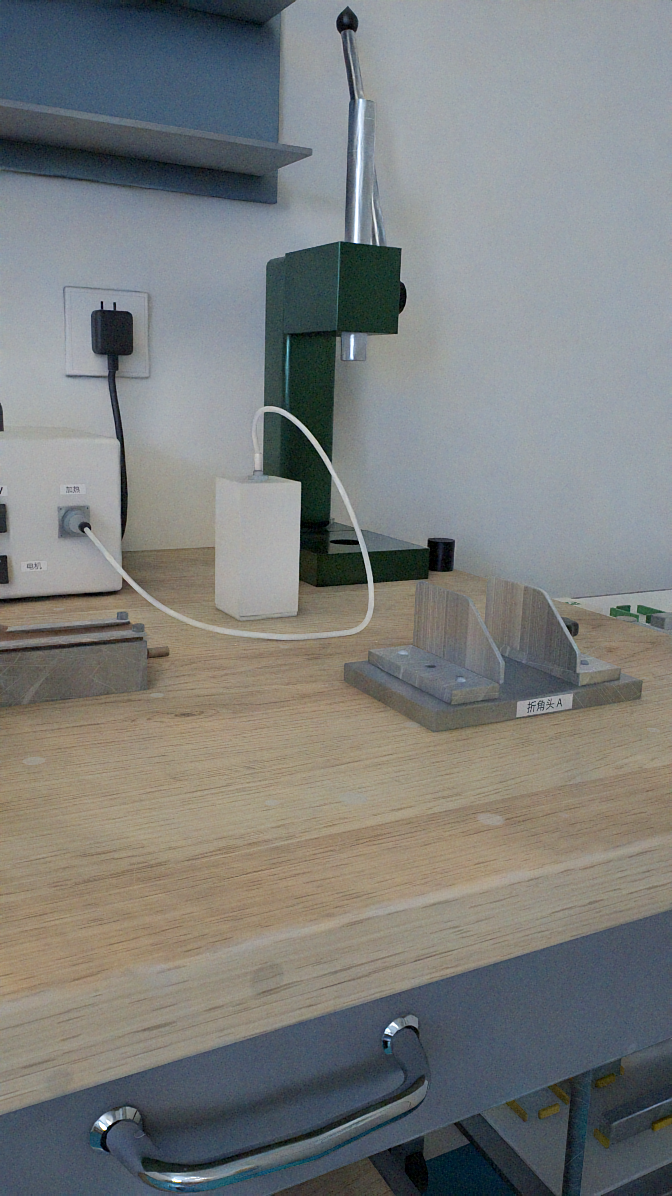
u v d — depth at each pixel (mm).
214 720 531
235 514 741
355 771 468
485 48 1123
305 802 432
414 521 1208
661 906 420
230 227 1025
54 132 865
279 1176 423
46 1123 365
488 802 438
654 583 1427
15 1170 363
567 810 433
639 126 1248
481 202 1161
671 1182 1109
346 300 875
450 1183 1351
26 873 362
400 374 1157
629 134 1243
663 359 1347
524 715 552
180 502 1061
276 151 906
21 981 298
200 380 1044
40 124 839
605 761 492
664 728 544
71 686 557
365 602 832
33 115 811
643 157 1260
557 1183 1094
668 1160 1133
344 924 341
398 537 1202
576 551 1344
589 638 736
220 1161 358
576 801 443
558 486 1305
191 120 973
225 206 1018
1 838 389
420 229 1131
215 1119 401
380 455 1166
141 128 840
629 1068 1283
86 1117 372
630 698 589
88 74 920
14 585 778
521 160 1176
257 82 996
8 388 954
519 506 1281
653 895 416
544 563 1321
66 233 951
